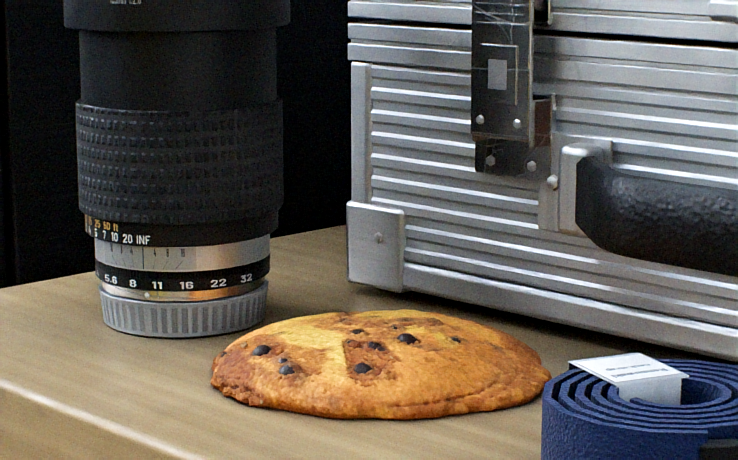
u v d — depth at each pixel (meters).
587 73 0.515
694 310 0.499
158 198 0.525
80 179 0.546
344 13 0.822
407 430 0.445
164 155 0.522
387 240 0.589
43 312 0.578
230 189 0.530
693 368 0.416
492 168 0.546
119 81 0.523
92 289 0.614
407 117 0.575
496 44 0.528
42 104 0.702
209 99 0.523
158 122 0.520
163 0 0.509
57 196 0.714
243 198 0.534
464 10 0.548
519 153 0.537
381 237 0.590
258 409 0.465
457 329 0.504
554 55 0.524
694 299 0.500
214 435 0.441
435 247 0.576
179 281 0.535
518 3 0.519
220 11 0.514
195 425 0.450
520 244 0.547
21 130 0.696
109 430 0.452
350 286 0.618
